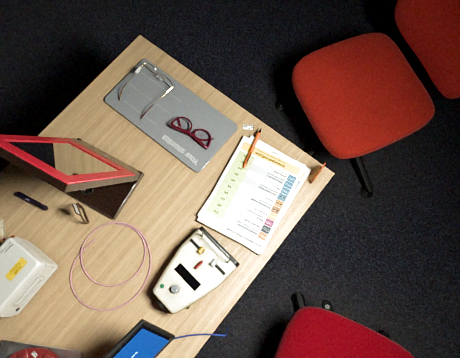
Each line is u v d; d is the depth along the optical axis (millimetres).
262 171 1151
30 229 1129
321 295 1764
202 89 1251
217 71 2104
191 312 1057
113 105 1229
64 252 1109
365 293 1763
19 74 2118
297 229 1851
